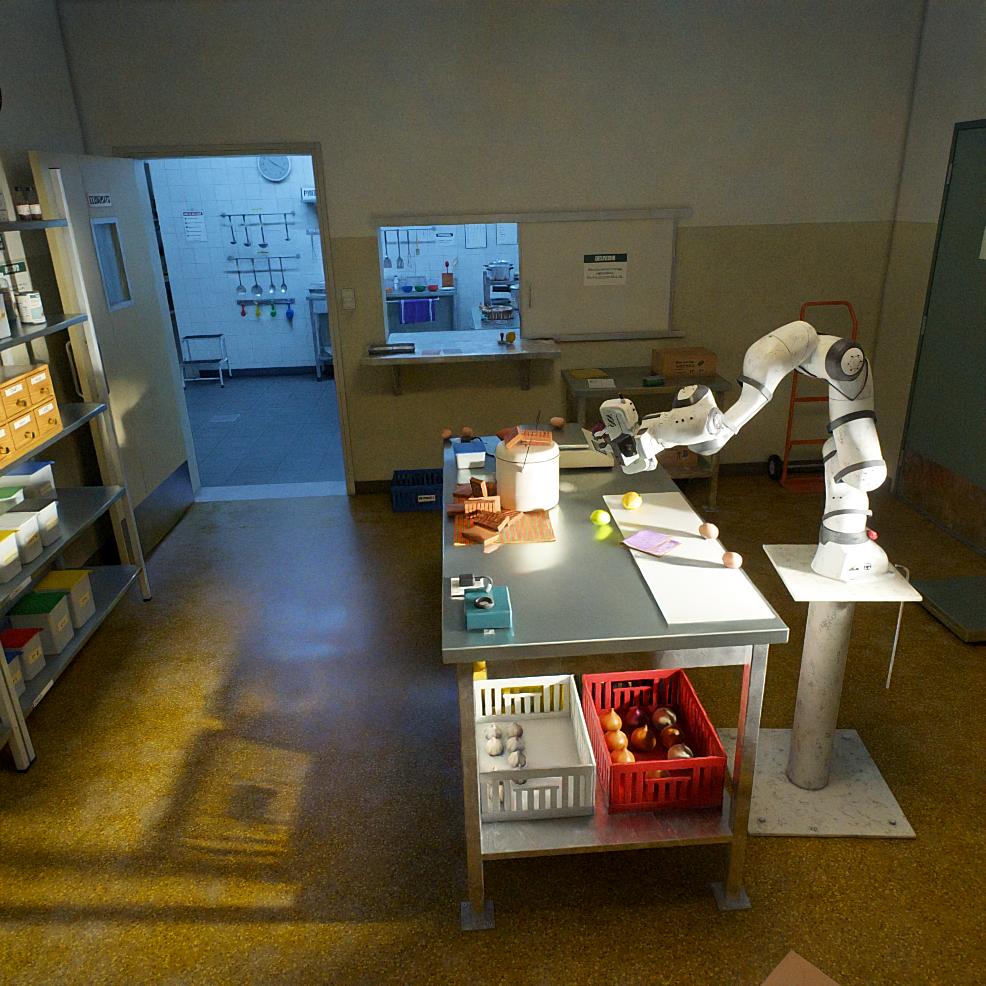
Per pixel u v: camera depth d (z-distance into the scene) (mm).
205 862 2315
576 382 4526
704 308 4820
